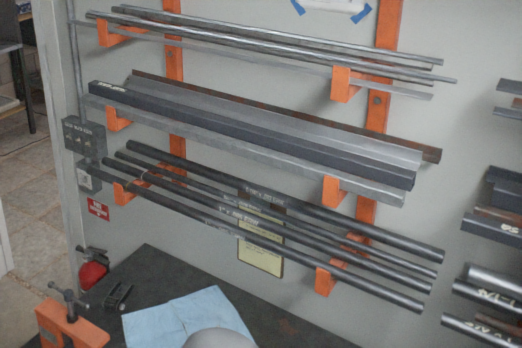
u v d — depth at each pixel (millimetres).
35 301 2772
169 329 1475
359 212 1266
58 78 1814
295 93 1294
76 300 1155
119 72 1635
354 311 1417
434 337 1299
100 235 2003
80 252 2115
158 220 1770
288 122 1235
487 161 1084
